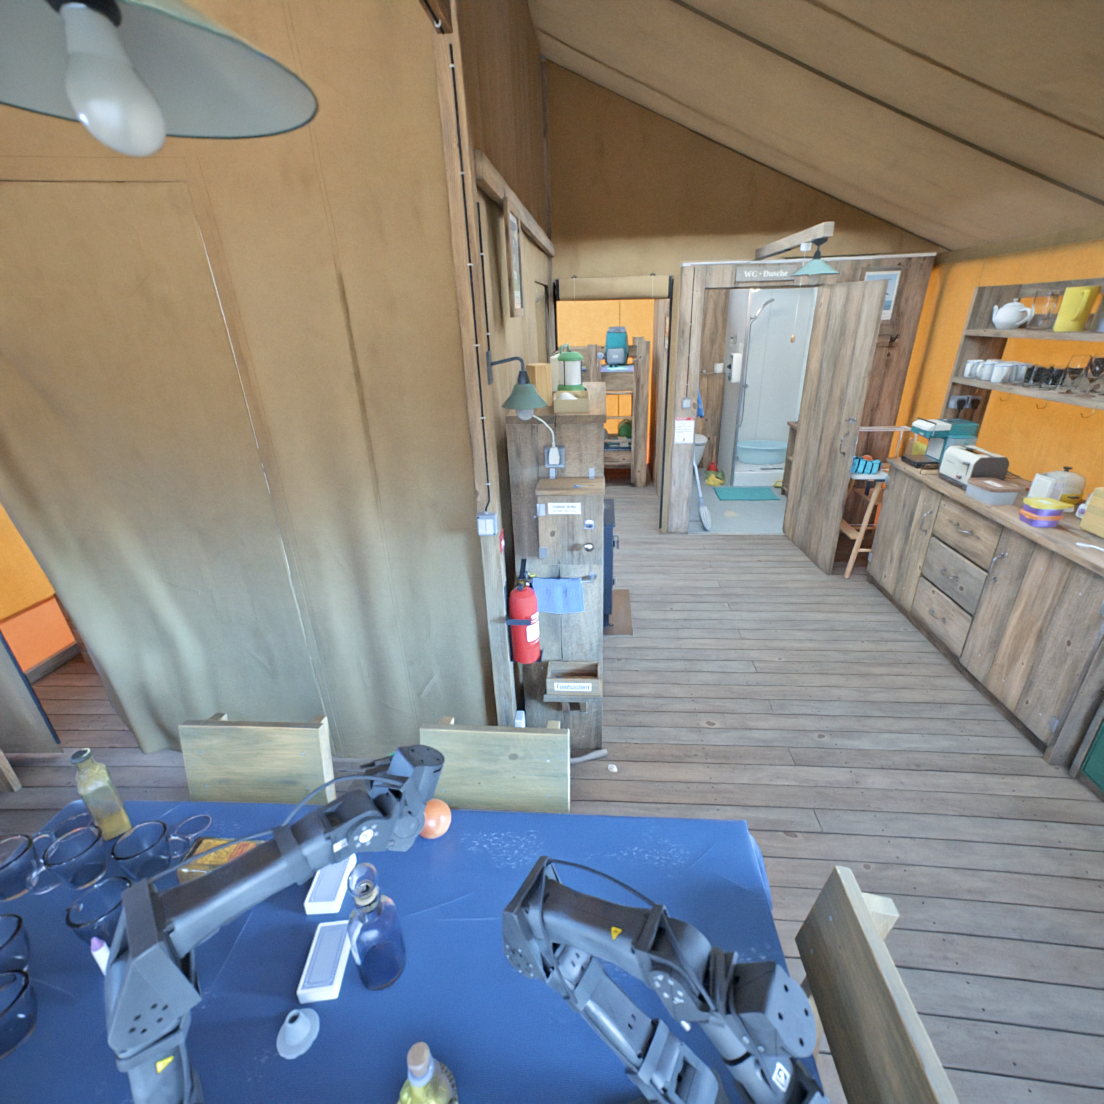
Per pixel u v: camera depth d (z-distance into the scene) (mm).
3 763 2340
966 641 2821
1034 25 1745
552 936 726
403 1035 894
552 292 4041
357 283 1664
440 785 1424
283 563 2077
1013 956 1699
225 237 1631
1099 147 2186
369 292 1666
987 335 3018
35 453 1964
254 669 2315
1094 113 2004
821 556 4068
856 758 2407
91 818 1211
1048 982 1646
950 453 3008
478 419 1769
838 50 2215
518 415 1770
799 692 2822
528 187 2905
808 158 3229
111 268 1689
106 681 2380
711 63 2676
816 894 1864
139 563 2129
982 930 1763
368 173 1529
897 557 3468
